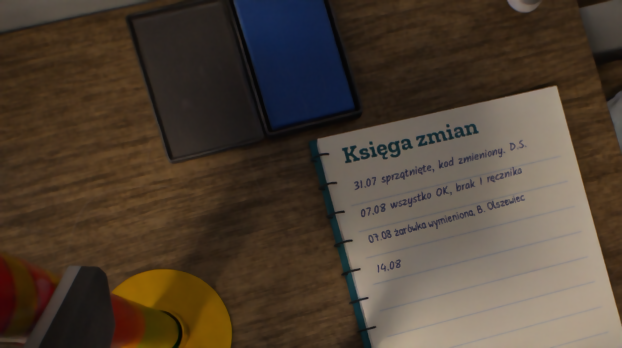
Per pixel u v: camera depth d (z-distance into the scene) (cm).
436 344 45.2
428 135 45.7
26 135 43.7
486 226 46.0
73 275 19.1
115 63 44.6
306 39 45.1
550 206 46.6
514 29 48.2
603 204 48.6
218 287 44.9
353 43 46.7
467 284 45.7
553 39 48.6
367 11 46.9
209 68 45.1
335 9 46.6
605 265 48.5
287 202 45.7
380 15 47.0
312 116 45.0
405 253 45.2
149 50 44.7
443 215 45.6
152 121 44.8
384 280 44.9
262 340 45.2
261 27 44.8
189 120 44.8
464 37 47.7
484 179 46.1
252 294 45.2
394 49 47.0
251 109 45.4
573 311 46.5
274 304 45.4
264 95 44.7
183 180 44.9
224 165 45.3
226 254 45.1
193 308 44.5
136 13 44.2
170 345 40.1
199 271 44.8
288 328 45.4
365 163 45.1
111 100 44.5
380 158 45.2
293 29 45.0
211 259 44.9
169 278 44.3
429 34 47.4
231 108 45.2
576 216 46.8
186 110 44.8
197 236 44.9
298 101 44.9
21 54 43.8
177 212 44.8
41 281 17.6
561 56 48.6
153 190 44.6
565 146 46.9
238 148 45.4
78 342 17.1
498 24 48.1
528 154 46.5
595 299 46.8
